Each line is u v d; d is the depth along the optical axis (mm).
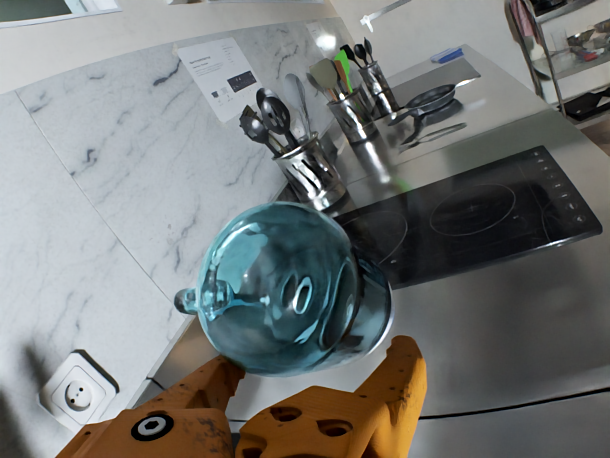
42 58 448
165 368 478
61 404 346
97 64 531
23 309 352
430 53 2236
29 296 363
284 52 1225
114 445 51
